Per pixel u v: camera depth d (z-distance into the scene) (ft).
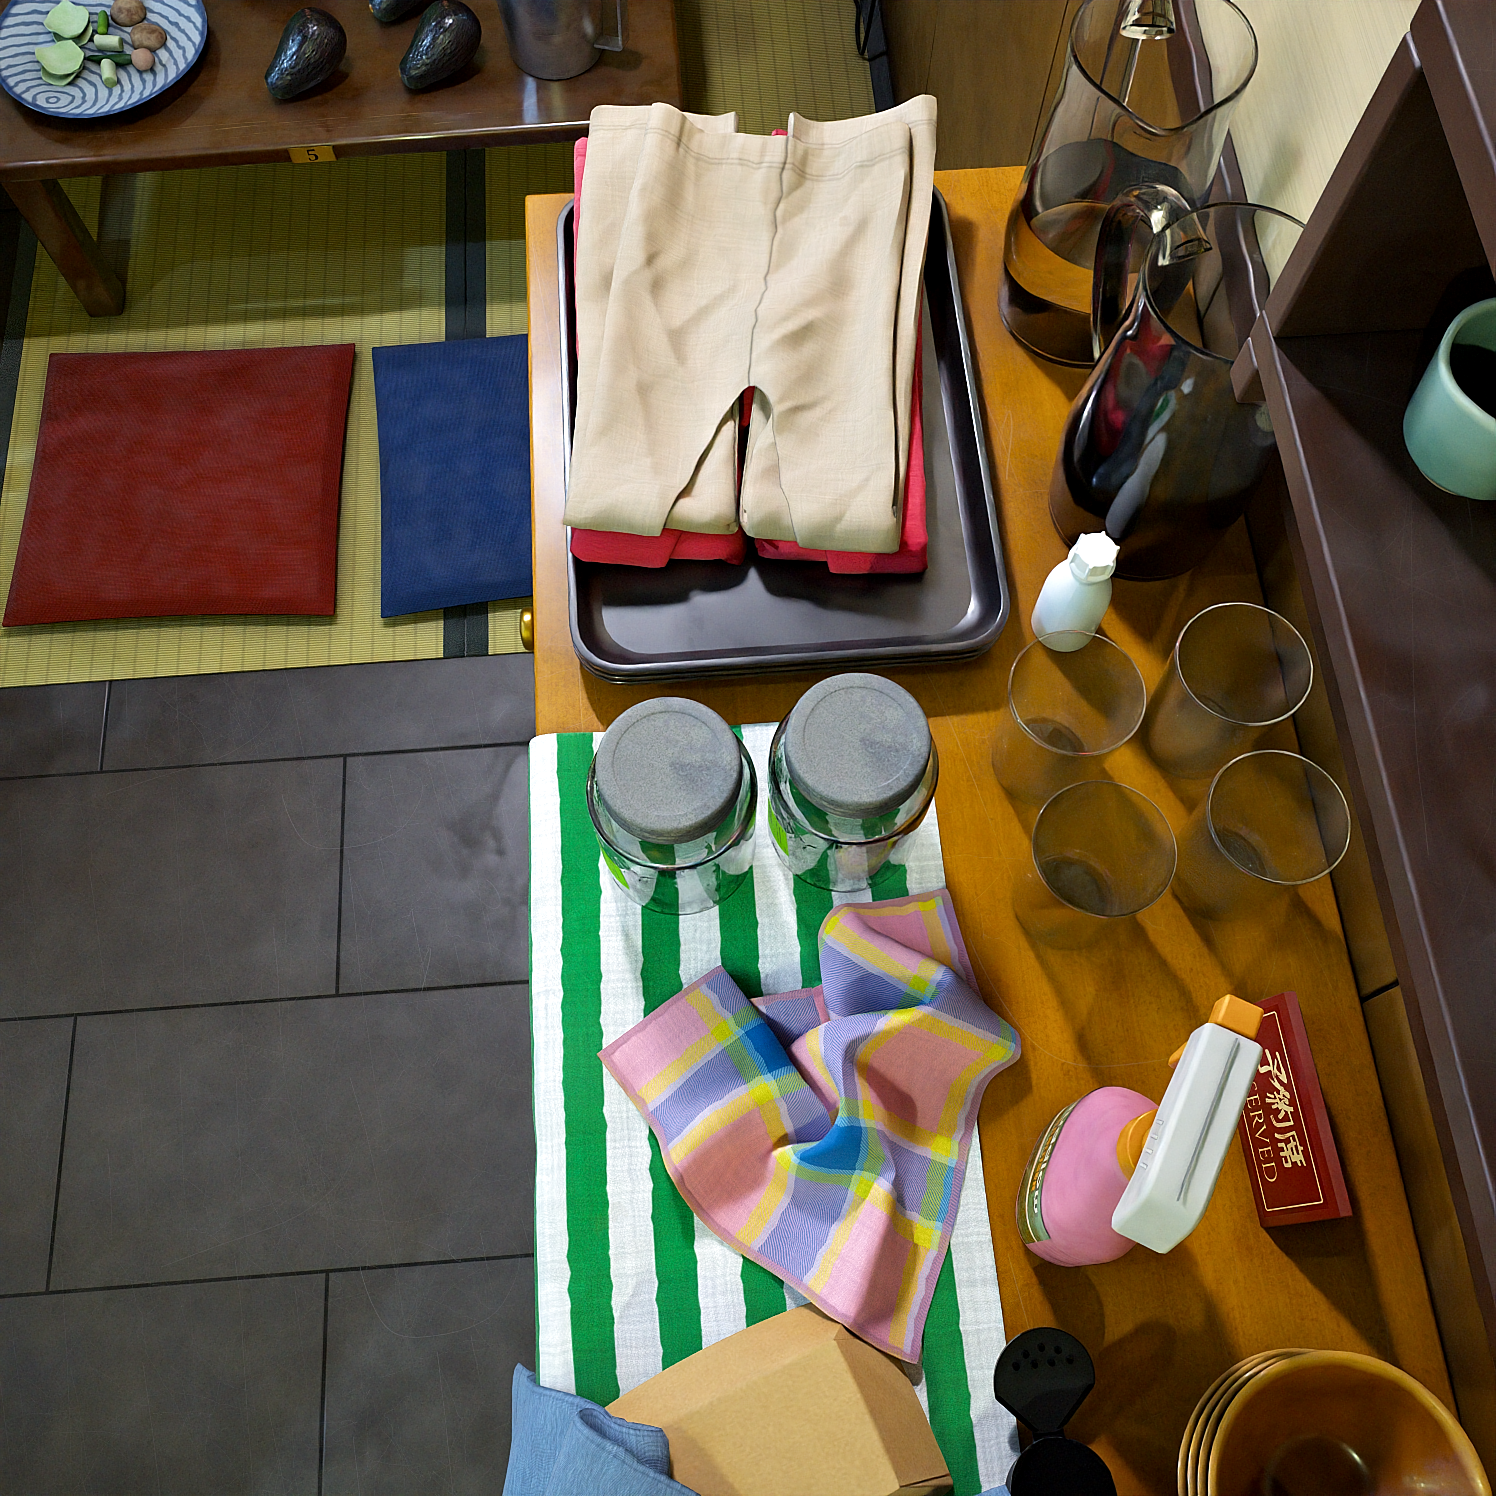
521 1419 2.346
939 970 2.409
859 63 7.075
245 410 6.107
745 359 2.842
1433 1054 1.432
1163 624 2.809
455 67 5.506
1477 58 1.265
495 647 5.869
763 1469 2.112
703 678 2.706
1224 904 2.595
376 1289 4.953
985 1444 2.259
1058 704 2.745
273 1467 4.745
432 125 5.513
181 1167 5.108
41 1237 5.020
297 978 5.365
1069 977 2.545
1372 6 2.261
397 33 5.694
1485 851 1.467
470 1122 5.165
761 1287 2.345
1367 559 1.596
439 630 5.899
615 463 2.740
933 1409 2.277
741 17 7.194
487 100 5.560
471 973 5.371
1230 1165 2.423
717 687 2.760
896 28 6.802
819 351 2.877
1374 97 1.417
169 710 5.780
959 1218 2.387
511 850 5.553
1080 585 2.592
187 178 6.807
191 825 5.594
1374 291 1.635
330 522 5.977
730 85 7.022
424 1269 4.977
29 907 5.471
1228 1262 2.365
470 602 5.855
